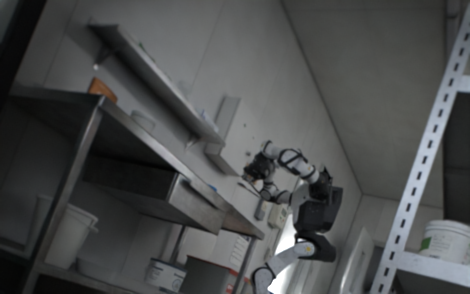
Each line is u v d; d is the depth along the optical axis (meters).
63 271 1.644
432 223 1.075
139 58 2.323
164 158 1.897
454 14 3.028
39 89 1.716
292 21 3.761
